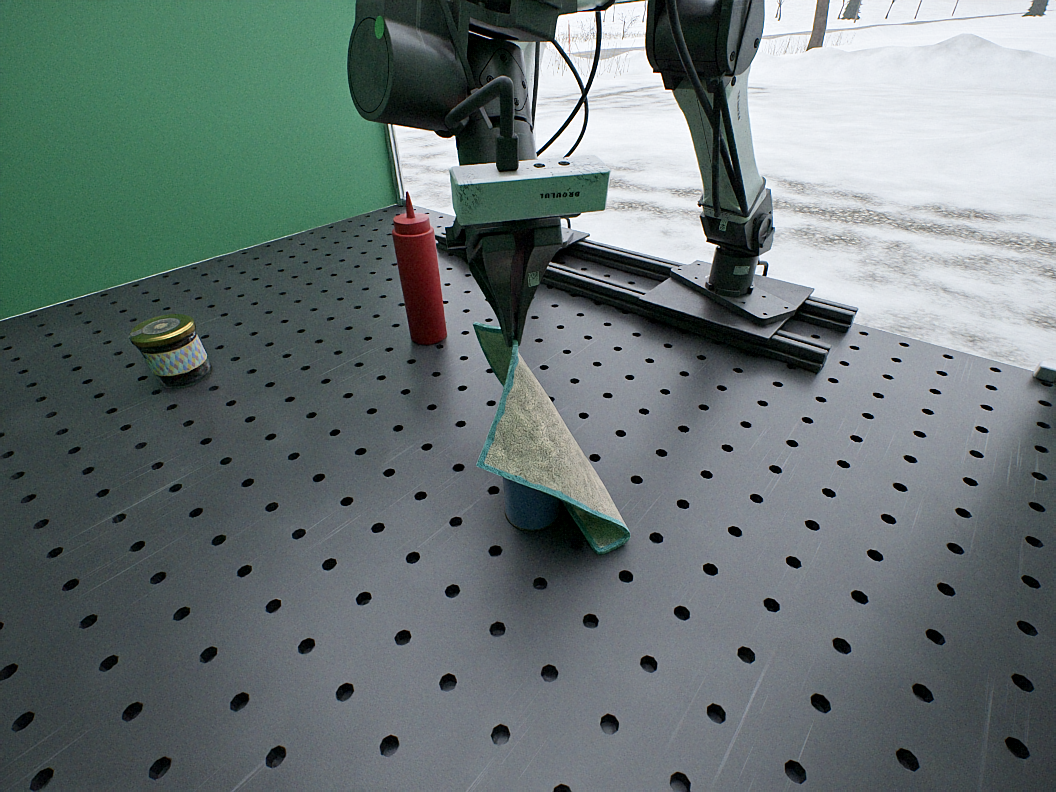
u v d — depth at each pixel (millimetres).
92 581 435
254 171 1045
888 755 320
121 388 671
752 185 625
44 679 370
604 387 647
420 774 318
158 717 348
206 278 962
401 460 547
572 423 591
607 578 426
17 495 519
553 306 842
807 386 638
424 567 439
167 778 319
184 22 874
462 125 327
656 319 783
